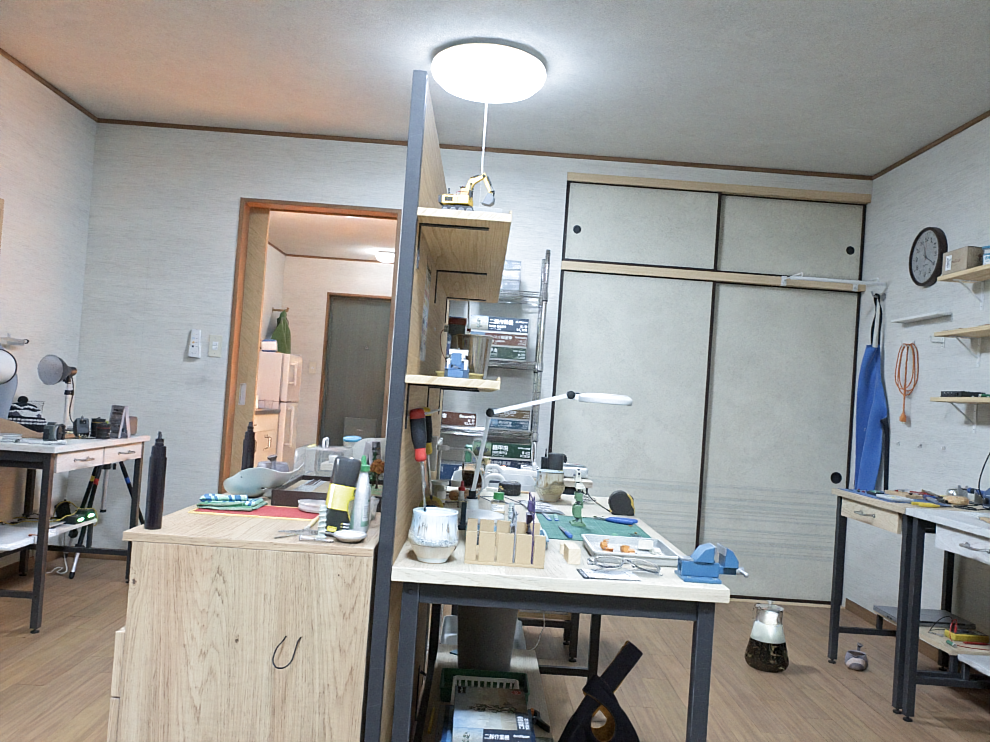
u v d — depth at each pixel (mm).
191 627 1432
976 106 3468
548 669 2694
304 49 3365
